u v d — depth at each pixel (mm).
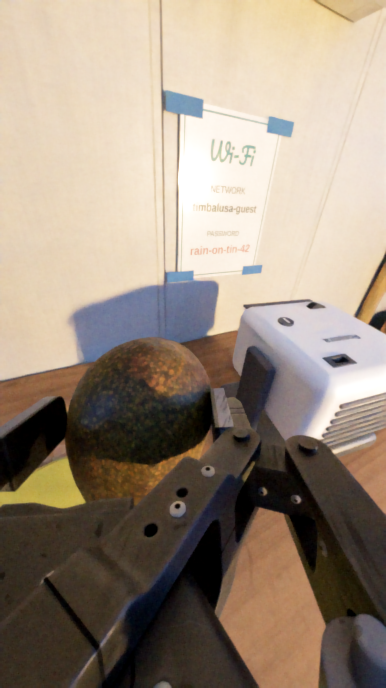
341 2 265
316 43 290
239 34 254
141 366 98
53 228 269
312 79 309
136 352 103
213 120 279
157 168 283
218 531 52
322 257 499
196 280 390
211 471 53
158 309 386
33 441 97
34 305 302
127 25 216
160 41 231
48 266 286
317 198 412
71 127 234
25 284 285
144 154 271
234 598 172
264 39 266
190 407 101
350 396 176
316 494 52
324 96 327
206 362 395
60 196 257
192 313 422
